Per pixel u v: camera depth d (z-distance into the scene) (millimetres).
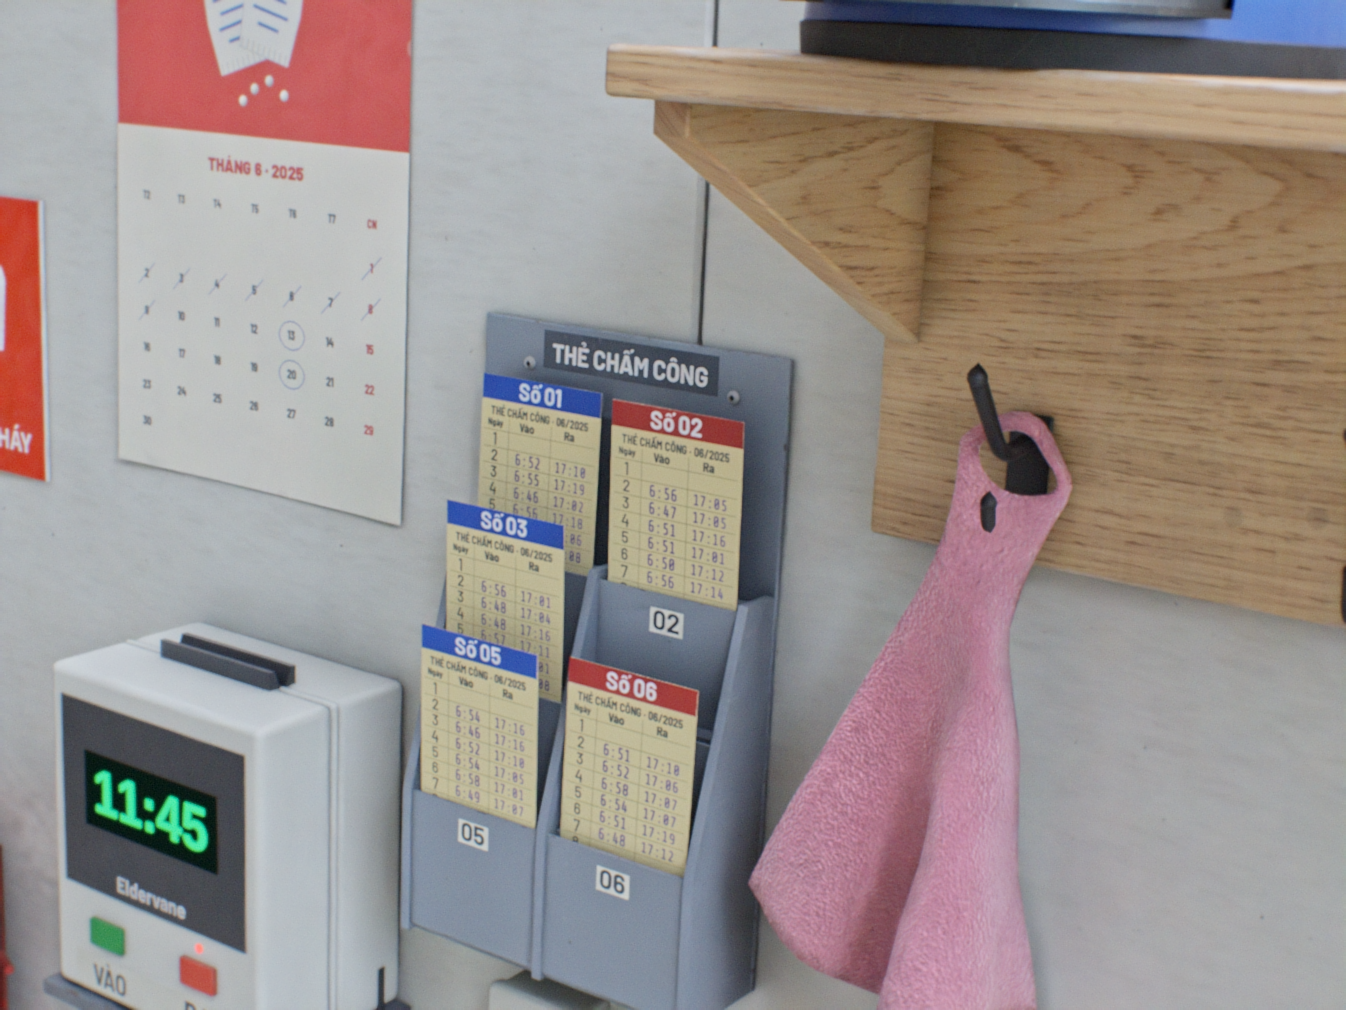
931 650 955
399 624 1253
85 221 1362
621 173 1098
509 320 1154
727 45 1046
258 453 1299
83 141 1349
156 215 1317
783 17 1024
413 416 1217
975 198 957
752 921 1123
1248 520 906
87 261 1367
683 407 1093
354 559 1267
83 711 1245
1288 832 941
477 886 1155
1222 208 889
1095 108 663
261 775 1164
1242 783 950
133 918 1253
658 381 1099
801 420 1058
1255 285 886
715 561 1071
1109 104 660
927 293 980
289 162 1239
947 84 692
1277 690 932
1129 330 924
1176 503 925
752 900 1118
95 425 1391
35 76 1367
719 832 1075
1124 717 980
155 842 1225
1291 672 927
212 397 1315
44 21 1352
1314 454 884
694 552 1078
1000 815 948
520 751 1120
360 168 1206
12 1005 1568
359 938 1261
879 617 1051
